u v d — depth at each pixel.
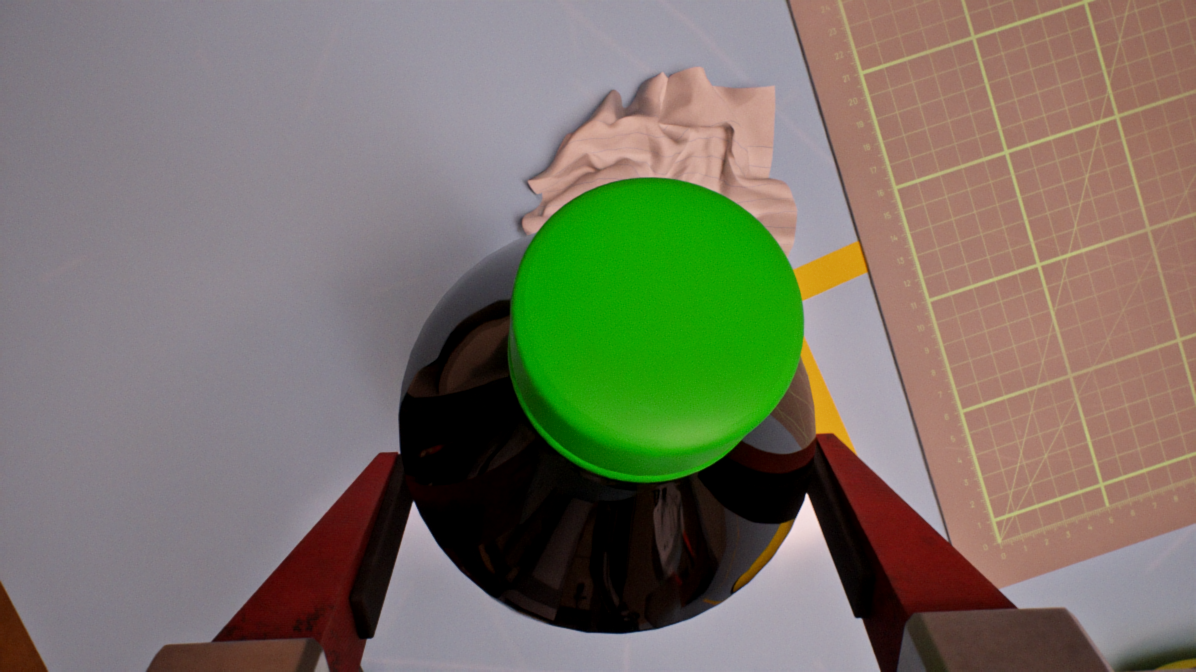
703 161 0.342
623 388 0.076
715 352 0.078
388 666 0.350
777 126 0.345
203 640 0.346
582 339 0.077
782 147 0.345
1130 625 0.362
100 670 0.345
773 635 0.356
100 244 0.337
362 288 0.342
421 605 0.349
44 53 0.332
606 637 0.353
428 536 0.348
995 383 0.350
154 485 0.342
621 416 0.075
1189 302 0.352
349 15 0.336
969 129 0.344
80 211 0.336
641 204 0.082
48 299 0.337
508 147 0.341
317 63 0.336
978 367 0.350
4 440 0.339
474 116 0.340
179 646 0.092
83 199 0.335
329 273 0.341
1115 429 0.353
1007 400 0.351
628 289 0.079
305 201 0.339
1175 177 0.349
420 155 0.340
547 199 0.342
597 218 0.081
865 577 0.105
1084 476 0.354
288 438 0.343
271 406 0.343
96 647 0.345
